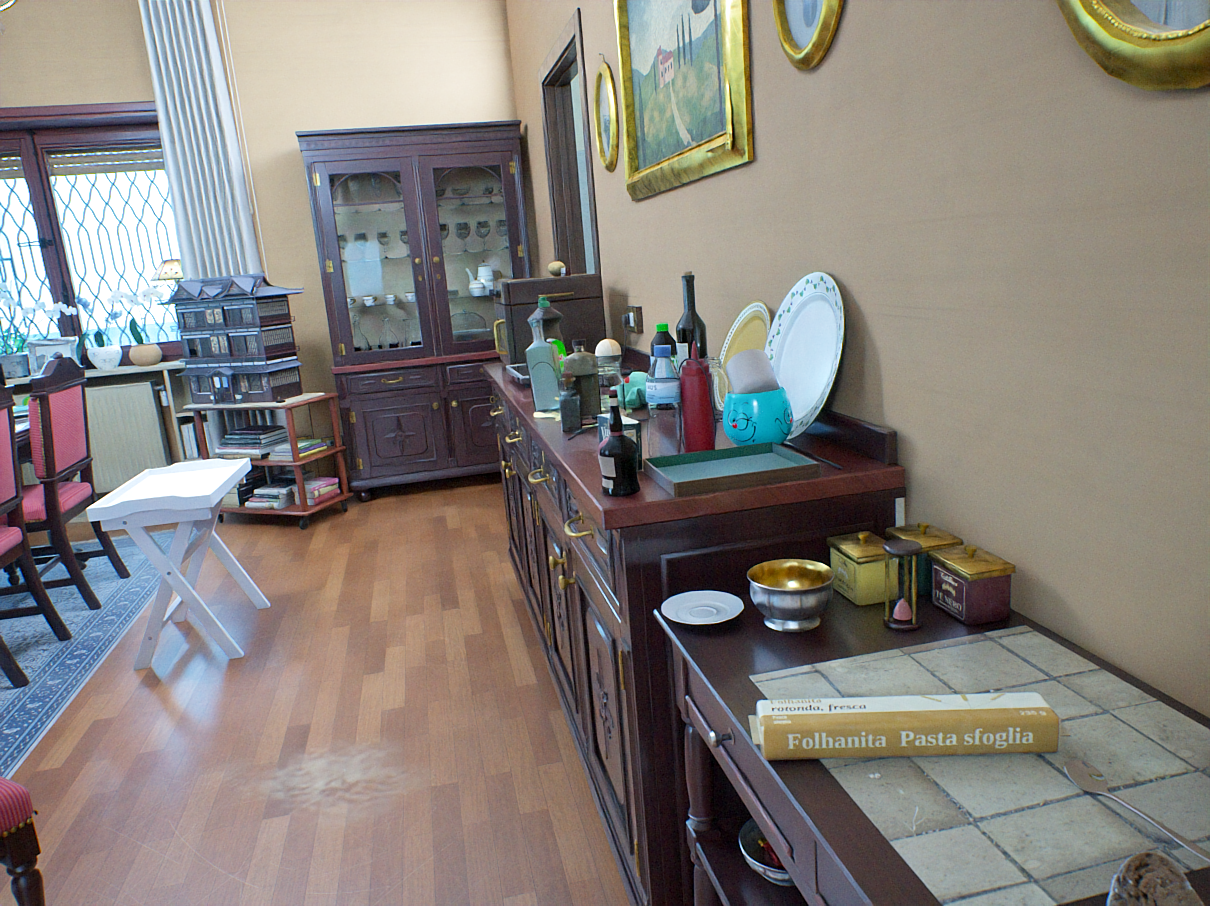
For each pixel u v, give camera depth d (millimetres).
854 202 1446
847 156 1449
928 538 1223
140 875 1929
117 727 2608
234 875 1903
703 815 1262
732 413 1520
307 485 4667
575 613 1890
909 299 1322
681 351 2073
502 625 3117
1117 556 977
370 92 4950
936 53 1182
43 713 2727
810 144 1572
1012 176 1067
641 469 1477
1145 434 918
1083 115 945
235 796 2200
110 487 5159
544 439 1827
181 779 2298
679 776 1398
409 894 1799
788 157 1667
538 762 2238
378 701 2633
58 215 4983
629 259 2962
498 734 2389
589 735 1927
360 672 2838
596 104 3066
